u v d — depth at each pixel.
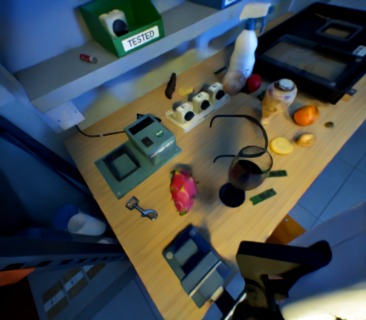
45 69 0.397
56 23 0.395
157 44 0.424
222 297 0.296
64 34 0.417
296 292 0.075
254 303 0.100
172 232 0.401
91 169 0.518
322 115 0.557
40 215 0.767
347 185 1.307
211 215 0.415
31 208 0.708
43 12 0.371
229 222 0.403
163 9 0.534
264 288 0.096
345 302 0.058
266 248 0.093
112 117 0.638
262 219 0.400
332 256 0.070
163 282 0.351
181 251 0.333
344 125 0.528
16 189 0.609
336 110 0.564
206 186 0.457
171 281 0.350
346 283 0.059
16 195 0.624
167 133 0.468
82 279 0.693
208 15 0.489
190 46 0.716
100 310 1.026
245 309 0.118
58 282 0.694
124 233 0.409
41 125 0.527
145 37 0.401
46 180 0.669
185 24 0.468
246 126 0.559
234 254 0.367
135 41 0.391
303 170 0.458
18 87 0.426
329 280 0.065
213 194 0.443
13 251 0.208
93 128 0.615
